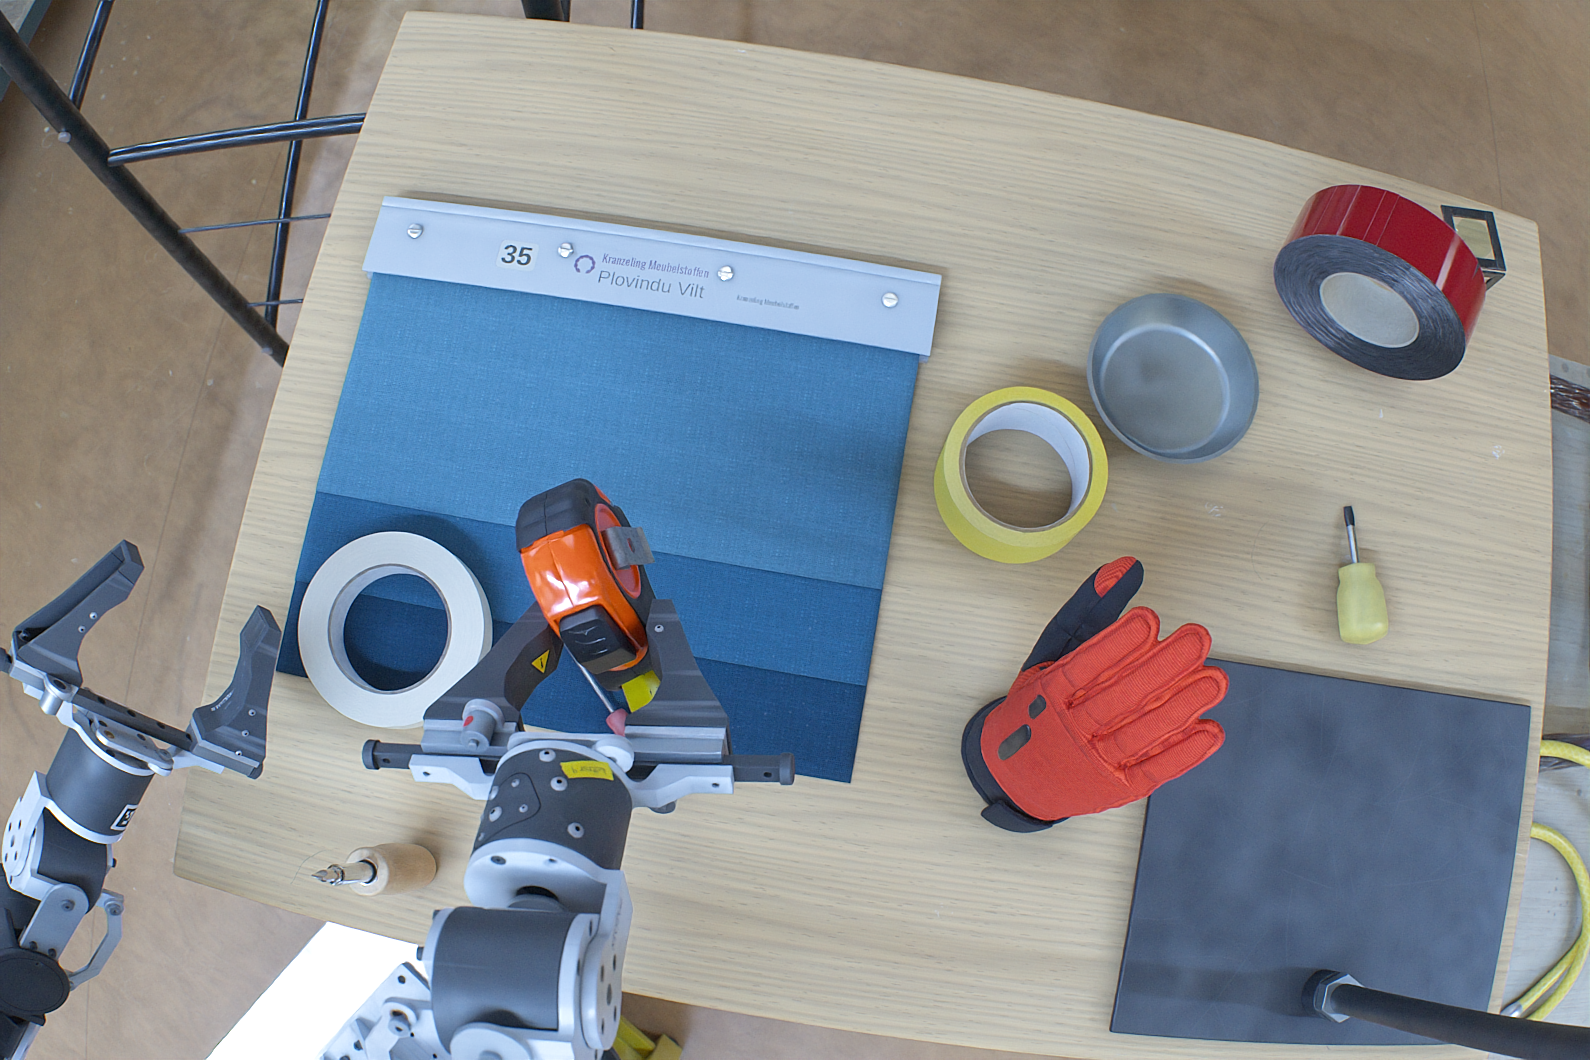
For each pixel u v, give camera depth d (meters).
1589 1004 1.037
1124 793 0.606
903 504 0.791
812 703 0.760
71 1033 1.511
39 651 0.548
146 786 0.610
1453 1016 0.530
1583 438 1.183
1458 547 0.791
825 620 0.771
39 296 1.782
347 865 0.595
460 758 0.499
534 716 0.755
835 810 0.747
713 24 1.898
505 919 0.410
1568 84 1.938
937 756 0.755
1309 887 0.728
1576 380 1.199
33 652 0.546
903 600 0.777
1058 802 0.652
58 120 0.949
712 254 0.810
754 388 0.802
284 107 1.860
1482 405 0.816
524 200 0.837
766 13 1.904
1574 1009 1.037
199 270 1.302
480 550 0.777
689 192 0.840
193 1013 1.533
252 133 1.051
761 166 0.845
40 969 0.587
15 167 1.842
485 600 0.762
